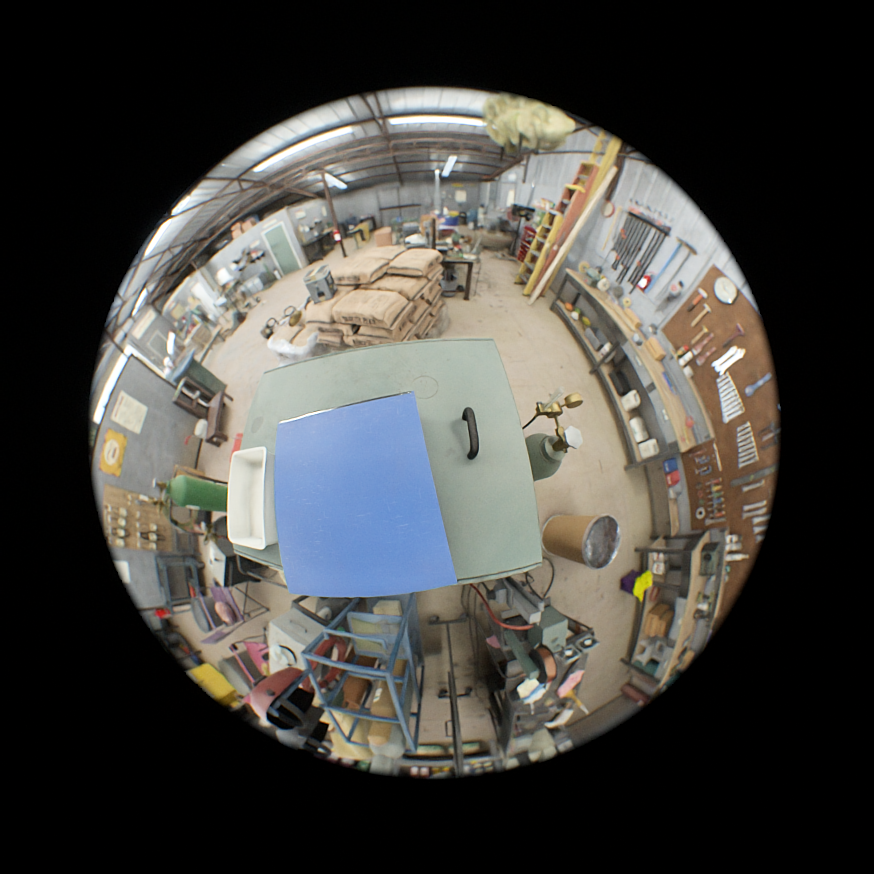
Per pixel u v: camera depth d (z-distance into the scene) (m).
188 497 0.545
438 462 0.350
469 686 0.853
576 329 2.332
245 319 3.326
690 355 0.758
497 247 4.328
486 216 4.273
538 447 0.591
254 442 0.367
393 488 0.267
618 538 0.906
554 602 1.234
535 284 2.698
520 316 2.686
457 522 0.310
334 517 0.246
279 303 3.328
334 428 0.299
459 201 4.772
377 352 0.454
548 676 0.268
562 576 1.341
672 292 0.694
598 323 2.241
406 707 0.371
